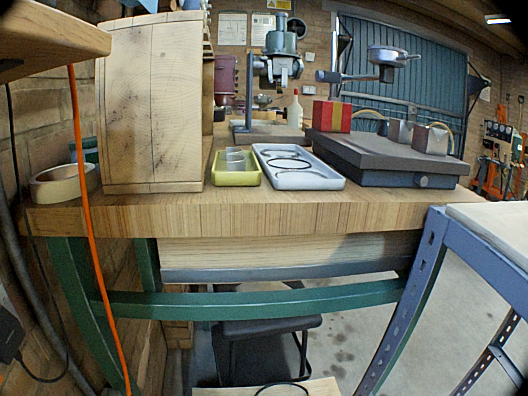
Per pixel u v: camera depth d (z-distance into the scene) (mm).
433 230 281
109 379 422
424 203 300
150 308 362
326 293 396
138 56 238
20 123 259
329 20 2587
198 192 303
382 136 495
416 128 371
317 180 311
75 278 327
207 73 560
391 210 298
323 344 1168
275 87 630
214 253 395
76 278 327
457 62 2810
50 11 83
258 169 328
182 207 273
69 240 310
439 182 345
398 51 286
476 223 218
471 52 2752
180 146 280
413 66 2834
